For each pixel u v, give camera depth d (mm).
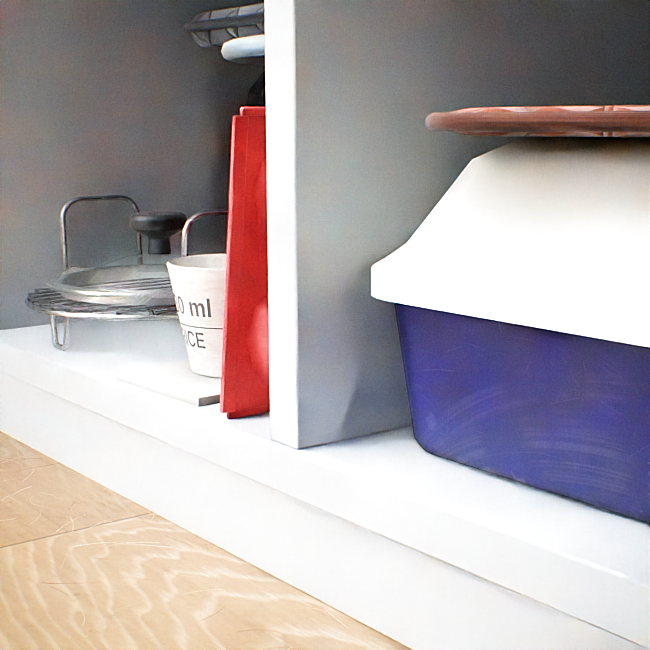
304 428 522
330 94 505
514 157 469
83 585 544
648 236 405
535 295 427
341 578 509
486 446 477
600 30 603
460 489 466
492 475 484
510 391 459
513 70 569
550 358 438
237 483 569
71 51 833
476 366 471
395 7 520
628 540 409
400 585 476
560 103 593
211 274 624
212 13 843
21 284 834
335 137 510
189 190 906
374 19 514
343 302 526
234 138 536
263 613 512
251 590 537
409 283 480
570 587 396
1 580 550
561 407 439
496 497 456
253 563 566
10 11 802
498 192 466
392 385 551
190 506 609
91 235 862
